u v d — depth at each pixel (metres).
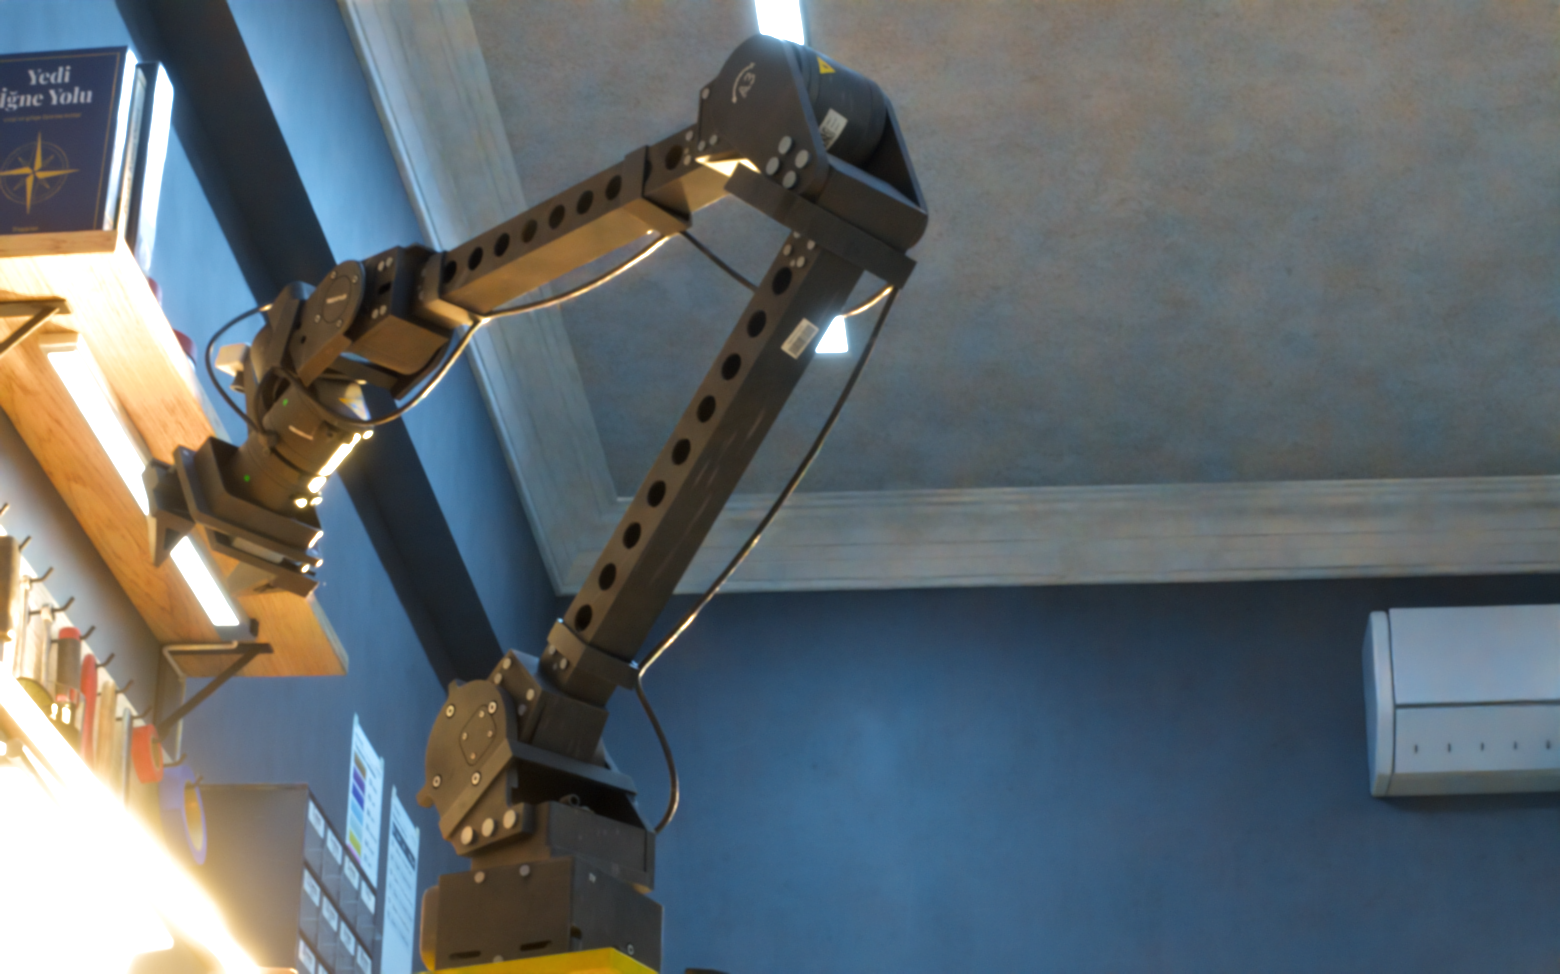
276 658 3.515
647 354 5.212
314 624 3.422
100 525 3.193
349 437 1.999
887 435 5.471
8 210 2.734
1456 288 4.938
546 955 1.592
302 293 2.043
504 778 1.664
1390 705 5.332
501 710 1.685
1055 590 5.701
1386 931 5.368
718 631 5.733
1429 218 4.739
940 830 5.531
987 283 4.967
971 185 4.692
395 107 4.300
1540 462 5.509
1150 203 4.726
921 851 5.518
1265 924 5.397
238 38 3.529
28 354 2.847
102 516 3.172
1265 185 4.667
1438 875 5.400
